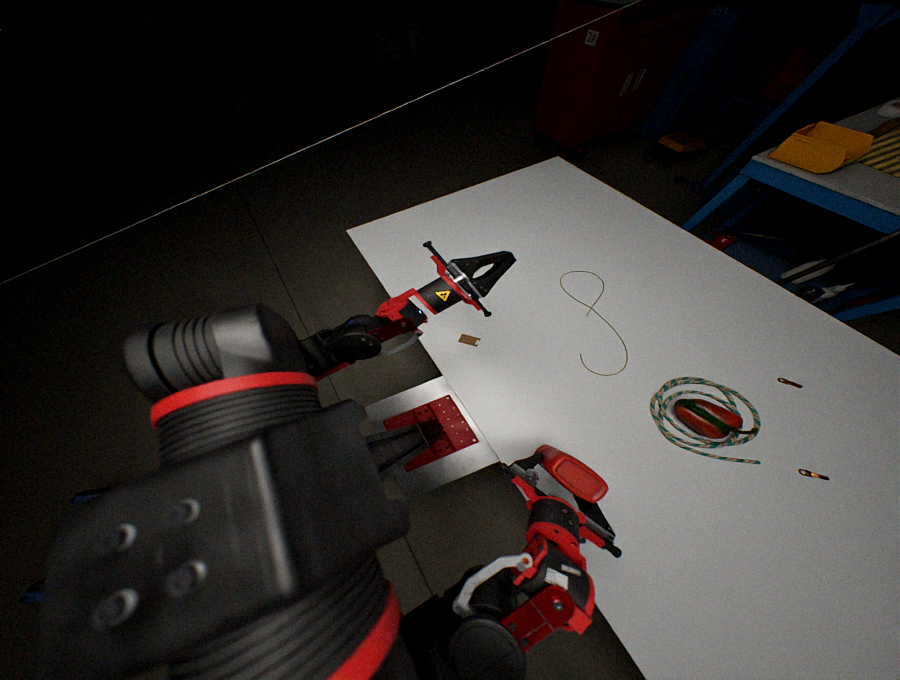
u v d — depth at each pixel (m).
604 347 0.611
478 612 0.245
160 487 0.126
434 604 0.276
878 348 0.547
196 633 0.101
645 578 0.426
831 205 0.726
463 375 0.617
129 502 0.125
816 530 0.431
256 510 0.118
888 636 0.372
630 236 0.754
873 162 0.718
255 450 0.131
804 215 1.297
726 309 0.622
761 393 0.532
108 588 0.110
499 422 0.560
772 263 1.259
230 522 0.117
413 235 0.853
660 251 0.719
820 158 0.699
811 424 0.499
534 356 0.620
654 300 0.653
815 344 0.564
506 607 0.251
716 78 1.724
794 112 1.883
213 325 0.195
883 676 0.357
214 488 0.124
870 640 0.373
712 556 0.430
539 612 0.225
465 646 0.221
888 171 0.698
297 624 0.119
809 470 0.467
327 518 0.140
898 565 0.403
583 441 0.527
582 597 0.233
